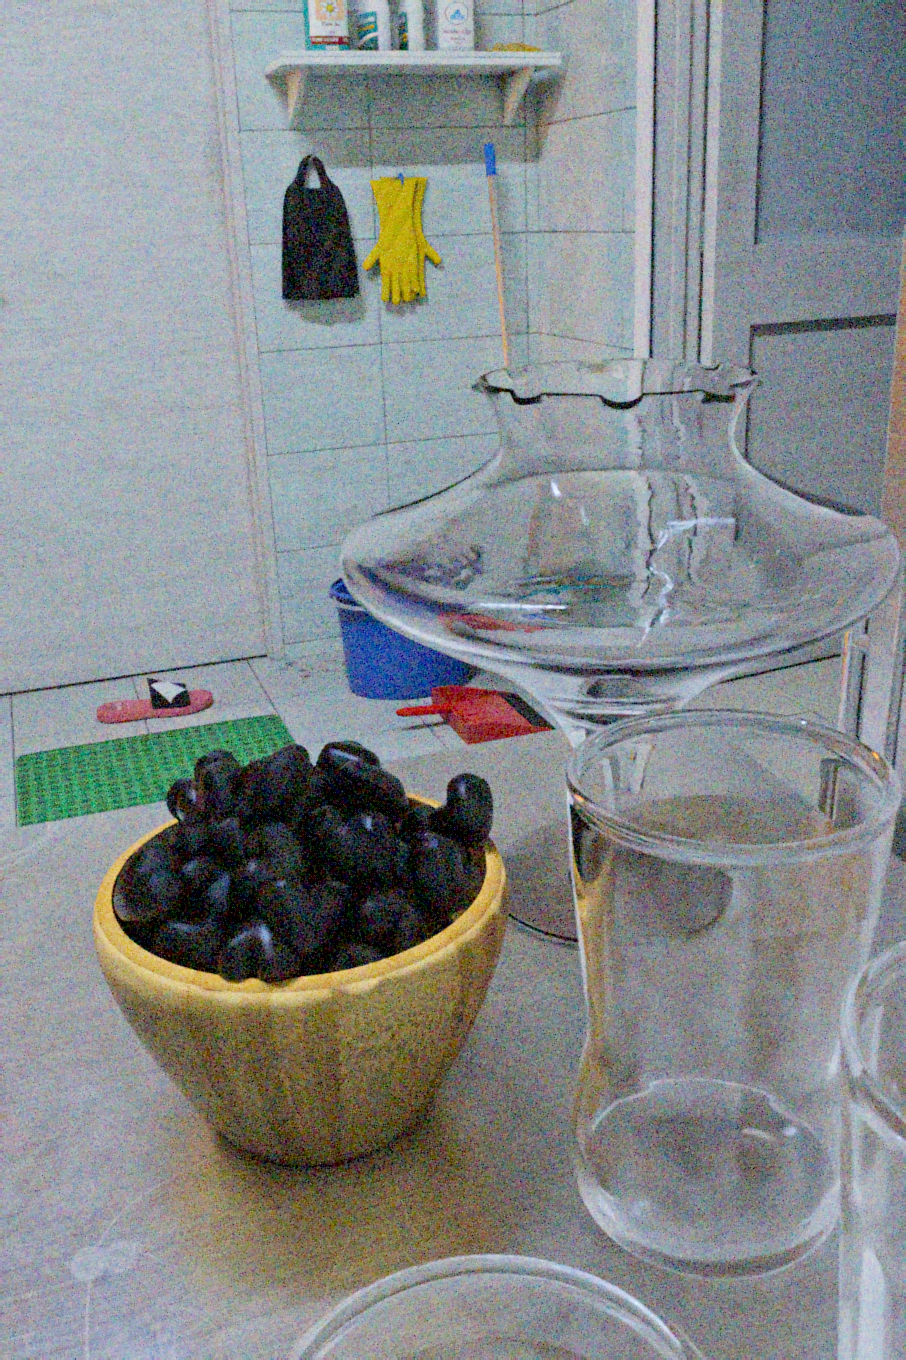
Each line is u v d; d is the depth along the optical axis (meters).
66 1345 0.293
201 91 2.766
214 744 2.727
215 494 3.082
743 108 2.512
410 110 2.900
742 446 2.779
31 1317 0.301
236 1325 0.298
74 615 3.060
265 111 2.792
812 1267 0.308
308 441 3.080
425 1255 0.317
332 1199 0.336
